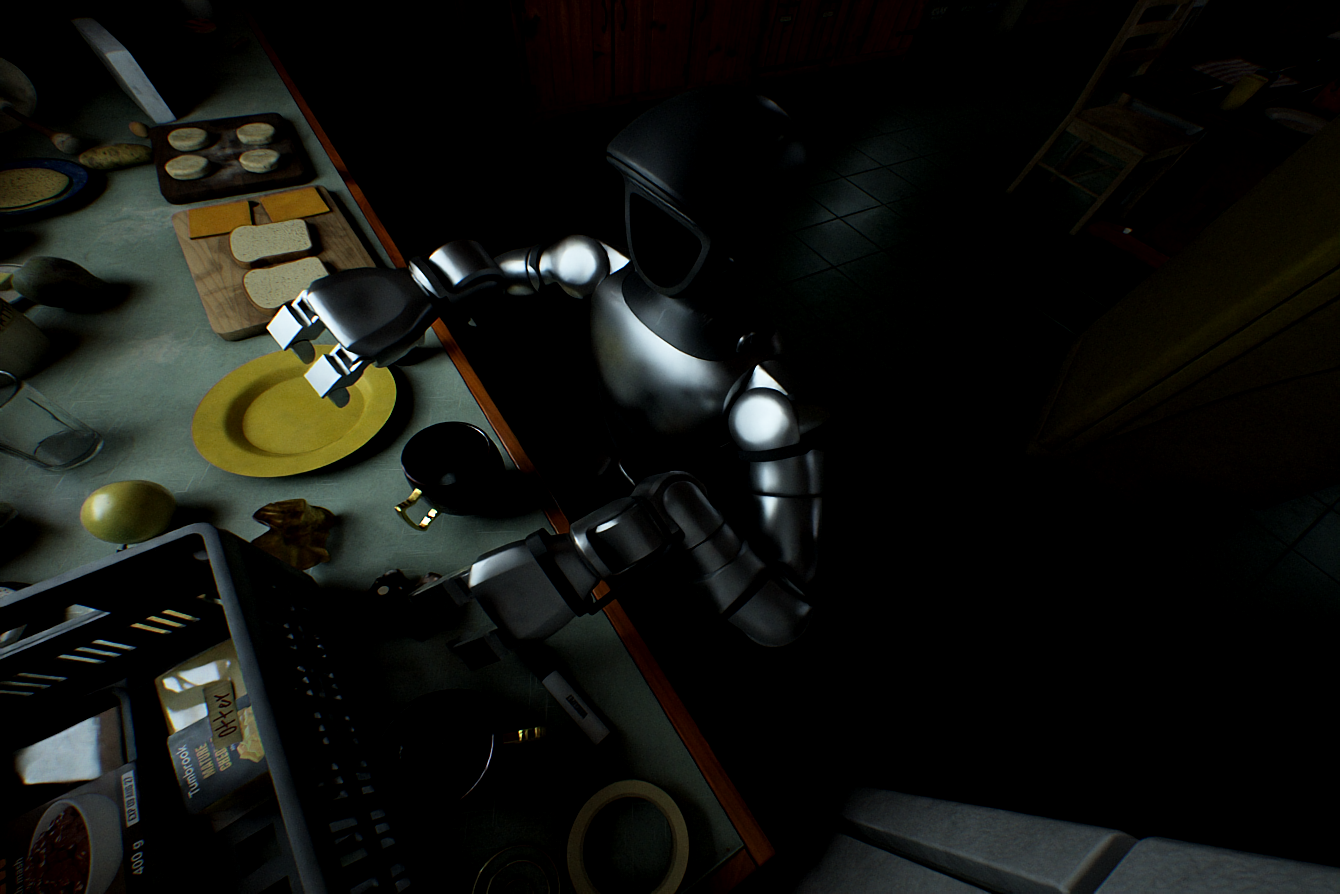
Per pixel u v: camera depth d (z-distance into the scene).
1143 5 2.166
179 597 0.438
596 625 0.536
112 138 0.963
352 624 0.517
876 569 1.545
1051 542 1.649
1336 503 1.840
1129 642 1.483
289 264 0.762
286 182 0.915
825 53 3.511
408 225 2.295
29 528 0.544
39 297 0.675
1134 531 1.701
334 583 0.538
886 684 1.361
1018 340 2.201
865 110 3.395
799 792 0.702
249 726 0.419
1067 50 4.441
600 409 1.800
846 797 0.579
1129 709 1.373
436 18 2.646
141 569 0.390
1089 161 3.244
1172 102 1.945
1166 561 1.645
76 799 0.383
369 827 0.366
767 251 2.412
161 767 0.417
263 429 0.631
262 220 0.835
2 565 0.521
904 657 1.405
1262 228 1.348
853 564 1.548
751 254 2.388
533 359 1.906
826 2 3.203
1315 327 1.162
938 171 3.001
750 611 0.438
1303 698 1.428
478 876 0.415
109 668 0.461
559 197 2.521
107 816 0.379
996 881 0.328
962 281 2.408
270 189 0.912
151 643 0.465
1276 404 1.322
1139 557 1.645
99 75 1.091
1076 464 1.734
